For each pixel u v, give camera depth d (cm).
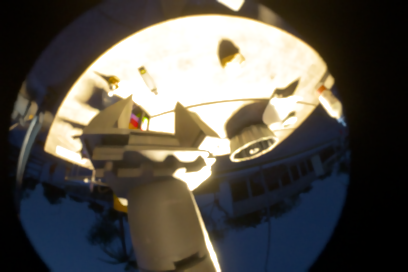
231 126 35.9
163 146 5.2
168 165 5.8
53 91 35.4
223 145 51.9
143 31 7.0
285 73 10.1
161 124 32.9
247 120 31.9
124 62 12.0
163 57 12.8
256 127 29.6
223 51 11.1
